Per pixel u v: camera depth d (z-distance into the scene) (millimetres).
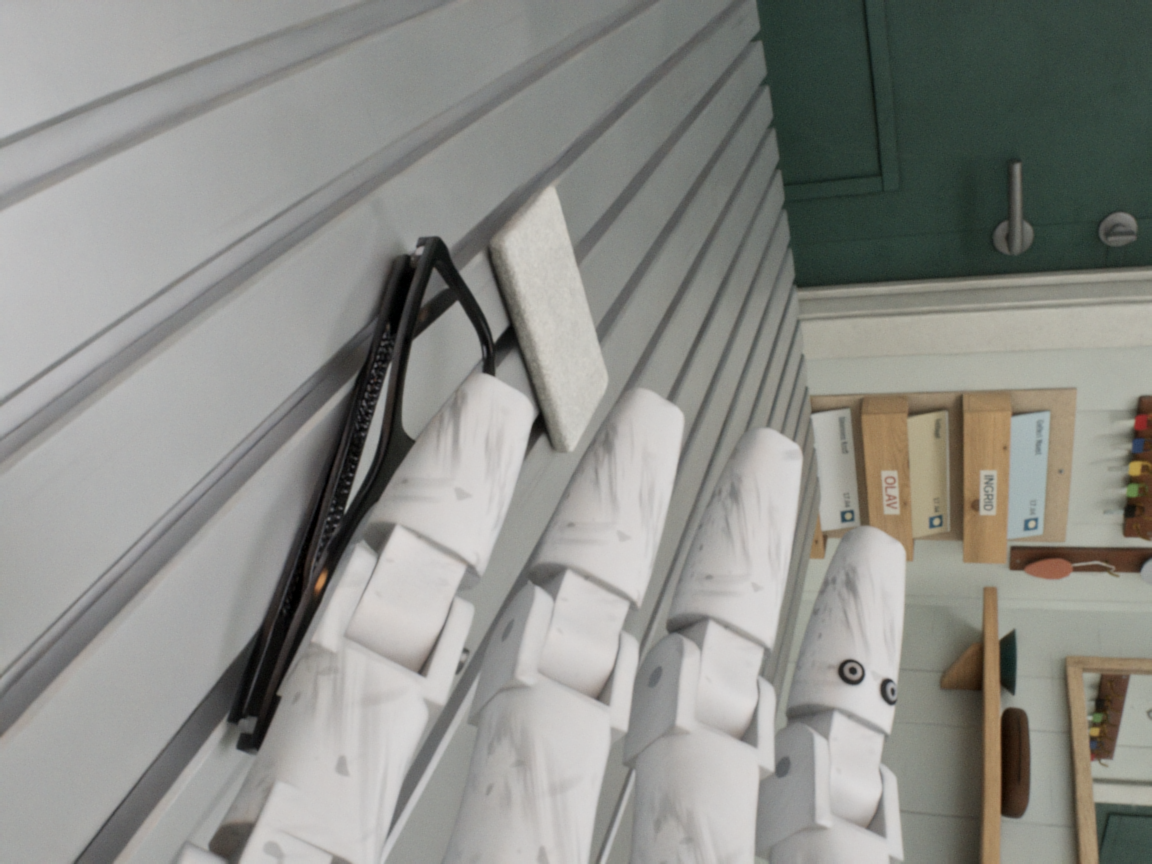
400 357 220
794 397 833
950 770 1184
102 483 163
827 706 111
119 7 165
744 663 110
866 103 1093
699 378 536
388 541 92
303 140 216
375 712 79
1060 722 1194
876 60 1055
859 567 123
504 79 339
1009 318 1111
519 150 324
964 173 1100
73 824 153
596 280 389
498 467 101
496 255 299
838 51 1069
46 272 152
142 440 172
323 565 195
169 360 179
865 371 1240
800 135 1145
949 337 1155
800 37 1074
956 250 1161
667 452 115
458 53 285
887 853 101
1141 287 1063
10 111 145
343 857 68
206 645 186
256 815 68
